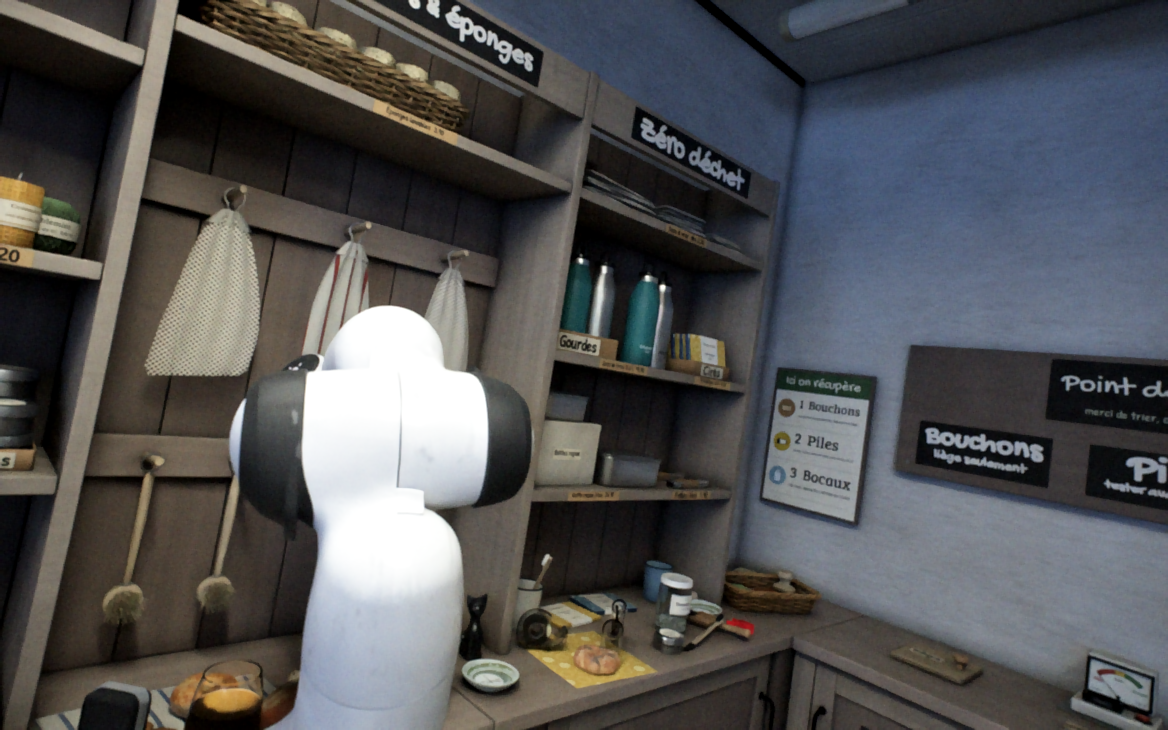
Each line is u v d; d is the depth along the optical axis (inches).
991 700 55.53
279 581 46.71
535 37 60.31
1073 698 55.94
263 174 44.33
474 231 55.62
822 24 64.44
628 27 68.12
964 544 68.96
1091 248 65.21
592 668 48.05
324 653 17.13
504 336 54.65
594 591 67.57
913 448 72.33
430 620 17.23
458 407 19.38
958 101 76.31
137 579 40.96
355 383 18.78
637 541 71.84
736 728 60.36
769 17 76.33
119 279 32.20
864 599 75.19
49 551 31.10
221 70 37.46
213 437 43.04
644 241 63.84
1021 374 66.24
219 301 40.42
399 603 16.60
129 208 32.30
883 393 77.16
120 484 40.06
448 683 19.19
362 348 21.56
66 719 34.36
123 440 39.42
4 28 30.59
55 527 31.18
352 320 22.30
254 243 44.20
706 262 69.22
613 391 67.96
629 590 69.69
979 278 71.81
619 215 55.57
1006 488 65.66
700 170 61.64
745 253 71.52
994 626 66.09
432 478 18.79
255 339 44.85
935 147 77.32
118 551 40.22
